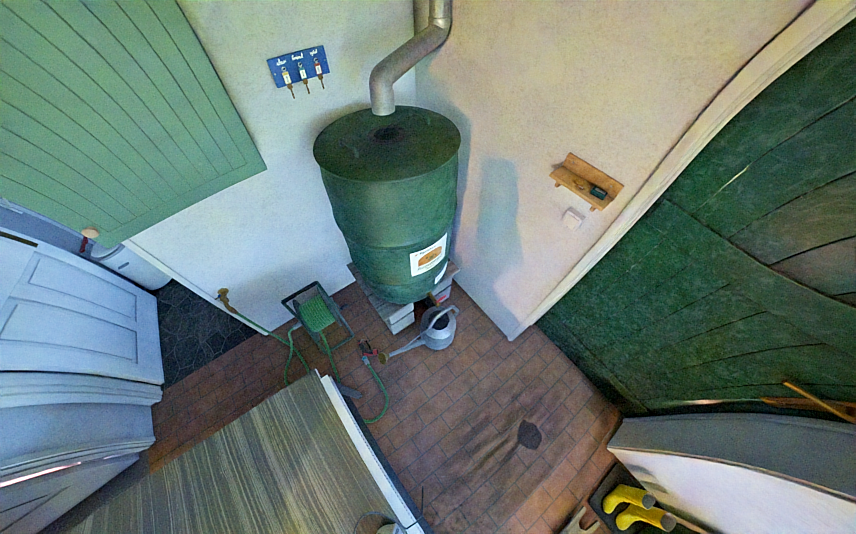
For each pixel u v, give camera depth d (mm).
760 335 661
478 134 1010
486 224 1300
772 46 329
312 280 1709
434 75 1018
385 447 1398
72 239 1534
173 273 1024
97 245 1568
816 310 540
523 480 1283
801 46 322
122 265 1629
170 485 672
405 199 785
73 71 407
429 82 1067
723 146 548
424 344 1746
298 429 788
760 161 507
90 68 414
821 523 618
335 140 834
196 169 663
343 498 681
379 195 762
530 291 1278
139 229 654
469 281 1820
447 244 1200
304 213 1298
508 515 1190
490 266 1480
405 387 1589
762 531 759
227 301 1253
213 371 1625
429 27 744
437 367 1658
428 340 1614
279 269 1453
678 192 694
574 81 604
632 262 954
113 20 396
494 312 1741
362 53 912
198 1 551
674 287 844
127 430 1244
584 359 1491
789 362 634
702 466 821
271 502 665
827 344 565
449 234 1155
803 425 664
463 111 1005
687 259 761
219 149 668
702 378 886
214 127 621
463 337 1770
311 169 1149
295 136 995
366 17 820
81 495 1159
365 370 1650
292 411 819
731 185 571
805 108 438
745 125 500
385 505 672
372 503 675
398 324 1679
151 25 422
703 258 702
